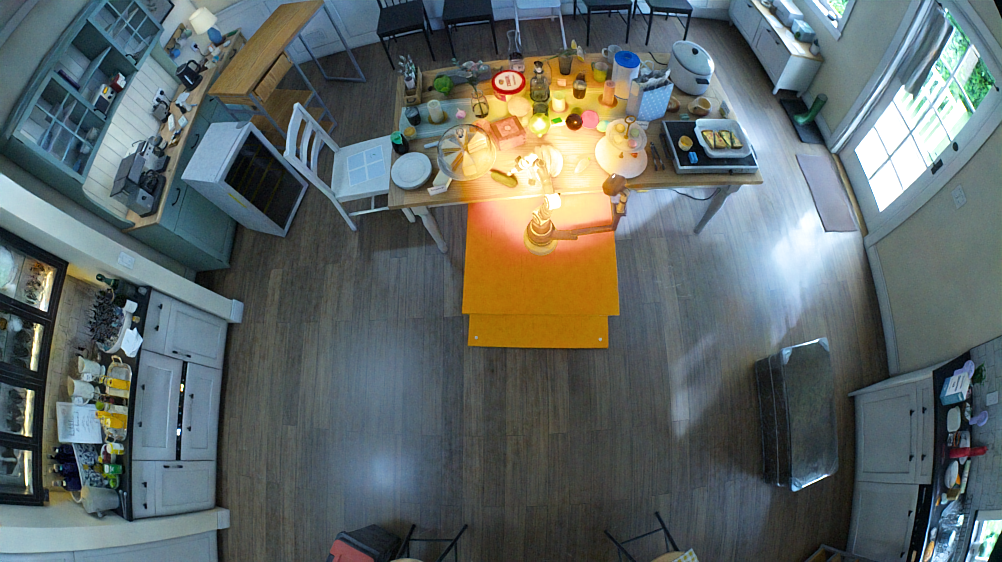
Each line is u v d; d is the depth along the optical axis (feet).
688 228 7.325
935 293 2.977
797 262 6.259
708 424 5.951
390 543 6.205
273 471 7.876
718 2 8.370
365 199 9.659
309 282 9.268
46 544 3.129
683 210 7.480
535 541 6.133
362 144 8.349
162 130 8.774
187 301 7.719
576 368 7.093
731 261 6.810
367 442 7.626
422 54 11.100
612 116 5.947
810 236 6.292
